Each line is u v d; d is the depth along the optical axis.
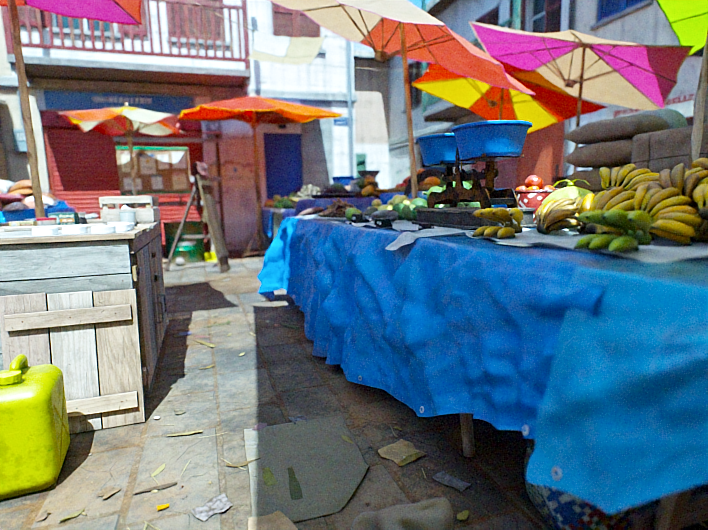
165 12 7.696
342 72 8.720
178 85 7.821
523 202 2.040
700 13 4.409
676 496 0.859
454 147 2.076
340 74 8.712
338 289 2.261
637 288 0.762
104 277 1.848
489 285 1.115
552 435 0.884
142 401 1.879
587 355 0.822
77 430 1.809
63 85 7.320
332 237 2.426
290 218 3.719
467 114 10.625
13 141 7.265
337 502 1.352
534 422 0.984
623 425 0.747
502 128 1.753
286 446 1.666
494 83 4.207
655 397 0.701
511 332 1.079
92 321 1.808
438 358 1.374
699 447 0.639
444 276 1.314
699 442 0.640
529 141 8.904
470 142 1.817
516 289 1.016
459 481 1.433
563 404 0.838
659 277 0.741
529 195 2.017
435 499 1.129
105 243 1.835
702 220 1.191
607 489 0.749
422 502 1.141
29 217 3.864
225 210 8.364
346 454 1.603
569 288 0.888
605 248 1.057
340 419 1.856
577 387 0.801
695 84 5.887
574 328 0.866
